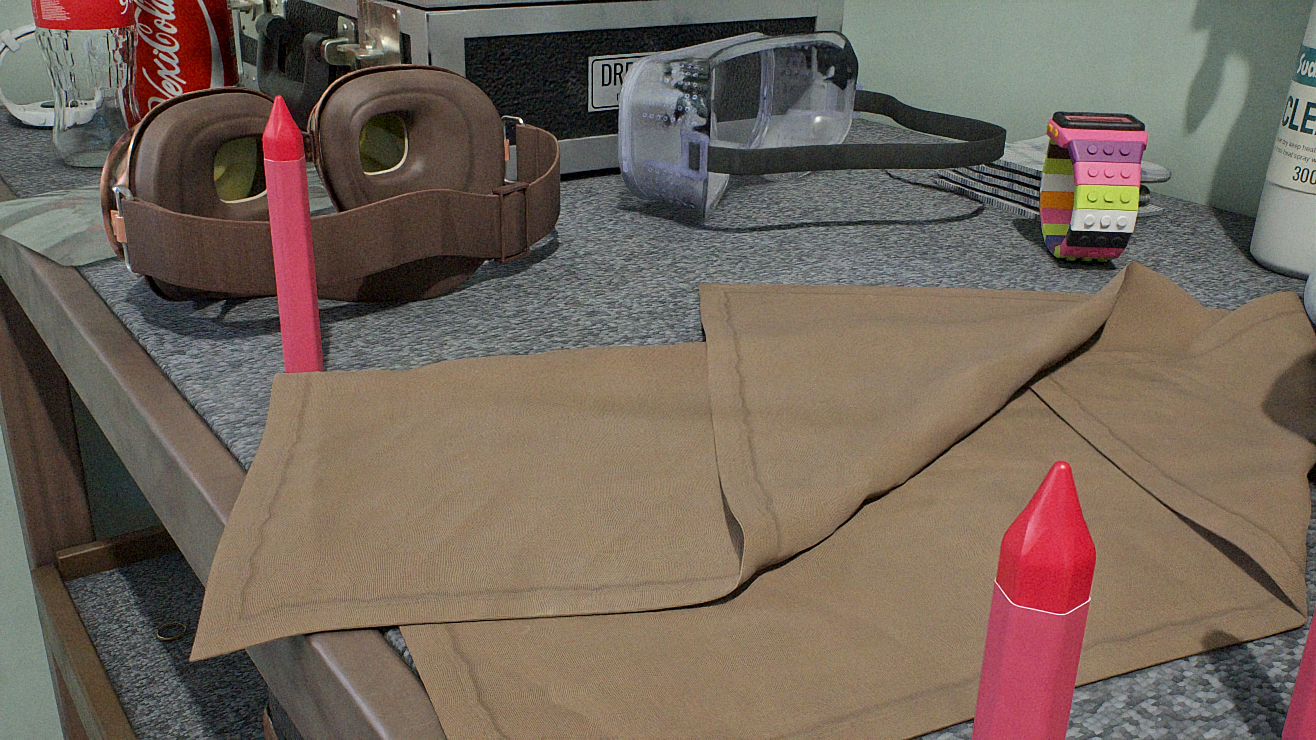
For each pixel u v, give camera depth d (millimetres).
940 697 277
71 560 904
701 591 310
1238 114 665
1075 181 550
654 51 704
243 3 855
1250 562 333
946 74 825
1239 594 318
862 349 458
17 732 1033
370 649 290
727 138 751
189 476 369
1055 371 452
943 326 477
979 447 394
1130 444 396
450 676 280
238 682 801
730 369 441
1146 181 649
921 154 594
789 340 464
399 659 287
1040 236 621
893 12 852
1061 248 569
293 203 398
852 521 349
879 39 868
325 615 300
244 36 905
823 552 333
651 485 364
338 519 340
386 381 416
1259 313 466
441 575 316
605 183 700
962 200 683
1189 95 686
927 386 415
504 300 516
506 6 648
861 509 355
